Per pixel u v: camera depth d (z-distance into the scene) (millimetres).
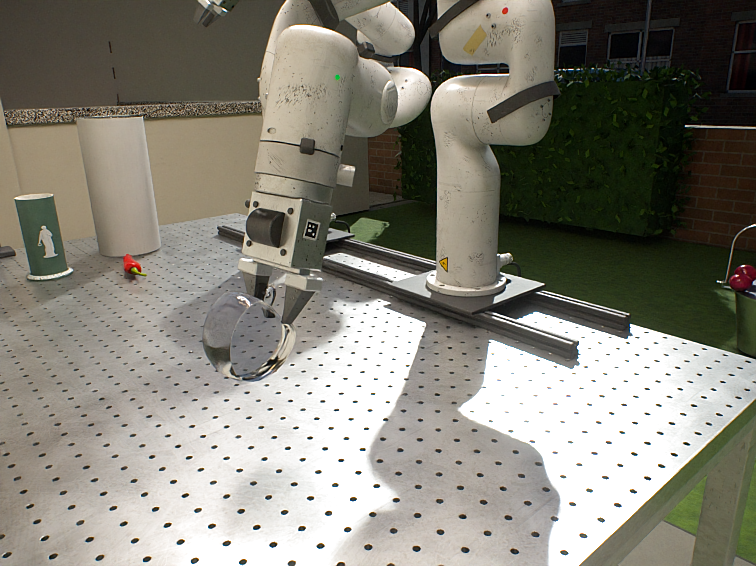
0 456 564
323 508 483
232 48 4147
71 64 3468
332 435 585
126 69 3699
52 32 3367
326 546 443
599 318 839
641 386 666
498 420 605
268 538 452
